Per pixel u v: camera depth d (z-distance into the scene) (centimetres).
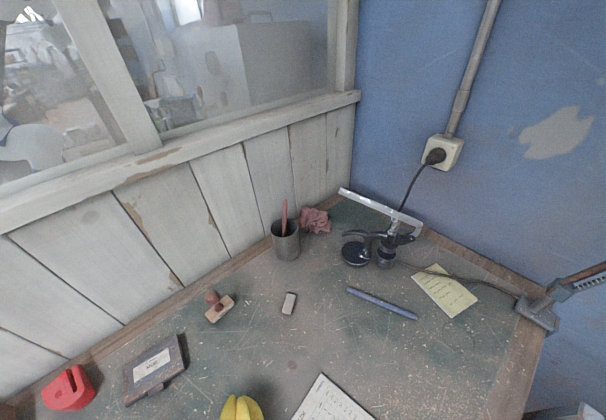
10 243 30.1
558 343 55.6
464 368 39.2
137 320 50.0
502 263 58.1
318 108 57.9
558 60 34.8
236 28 52.5
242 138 47.2
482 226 57.8
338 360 41.8
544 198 45.1
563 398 61.0
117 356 44.0
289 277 57.0
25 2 66.4
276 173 60.5
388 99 61.2
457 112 48.4
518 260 54.6
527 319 44.7
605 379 50.1
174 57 164.9
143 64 282.4
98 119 527.1
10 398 38.4
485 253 60.5
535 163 43.7
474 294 50.0
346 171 83.9
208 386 39.6
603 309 45.0
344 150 76.9
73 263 37.1
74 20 26.0
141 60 280.9
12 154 64.6
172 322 49.3
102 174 33.5
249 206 59.4
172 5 156.4
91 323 43.9
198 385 39.7
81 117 566.7
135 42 261.5
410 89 55.6
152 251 46.5
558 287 38.5
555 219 45.2
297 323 47.8
